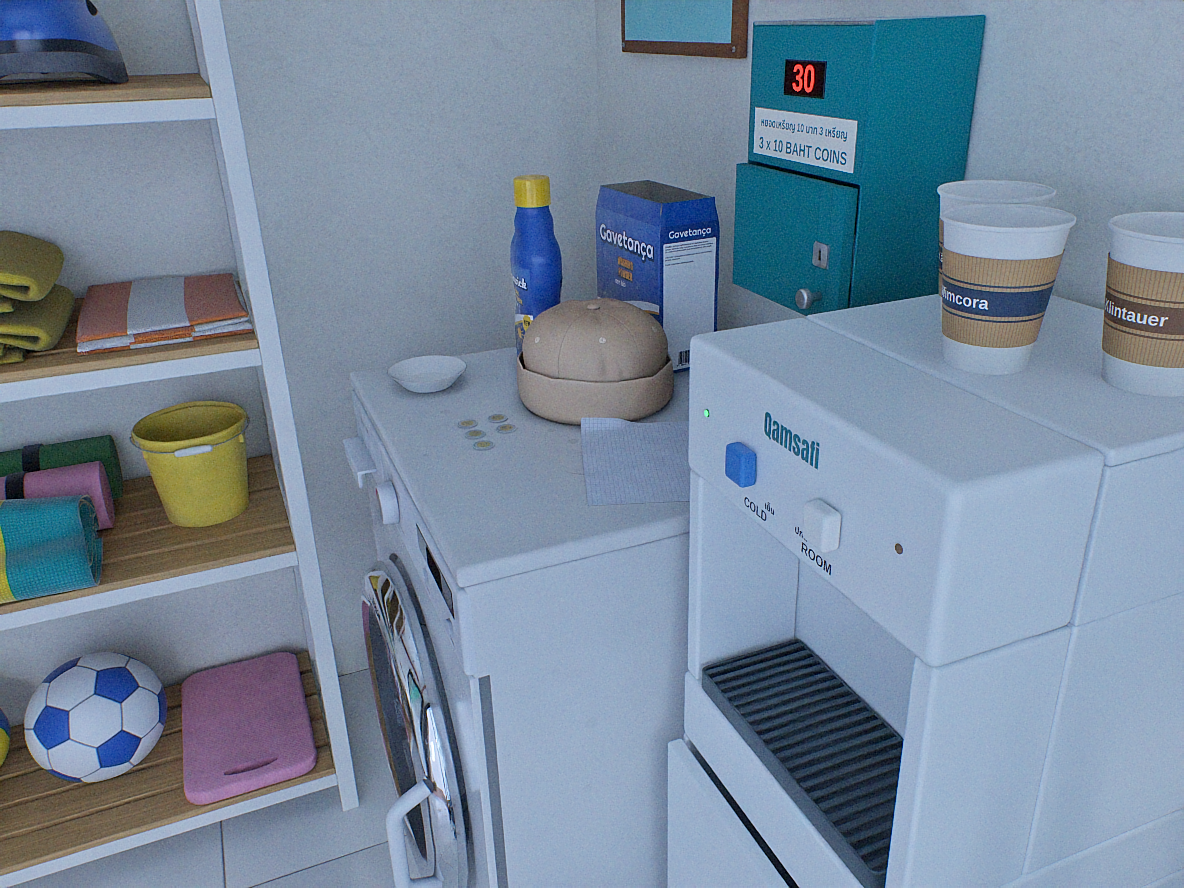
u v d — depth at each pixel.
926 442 0.605
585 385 1.144
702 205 1.259
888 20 0.895
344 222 1.738
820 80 0.978
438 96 1.721
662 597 0.984
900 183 0.968
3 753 1.600
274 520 1.580
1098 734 0.699
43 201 1.546
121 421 1.717
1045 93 0.893
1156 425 0.620
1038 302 0.685
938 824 0.662
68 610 1.409
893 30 0.900
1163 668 0.700
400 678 1.108
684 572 0.983
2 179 1.514
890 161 0.953
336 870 1.617
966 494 0.550
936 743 0.627
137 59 1.524
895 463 0.592
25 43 1.182
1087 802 0.729
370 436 1.271
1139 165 0.819
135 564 1.464
